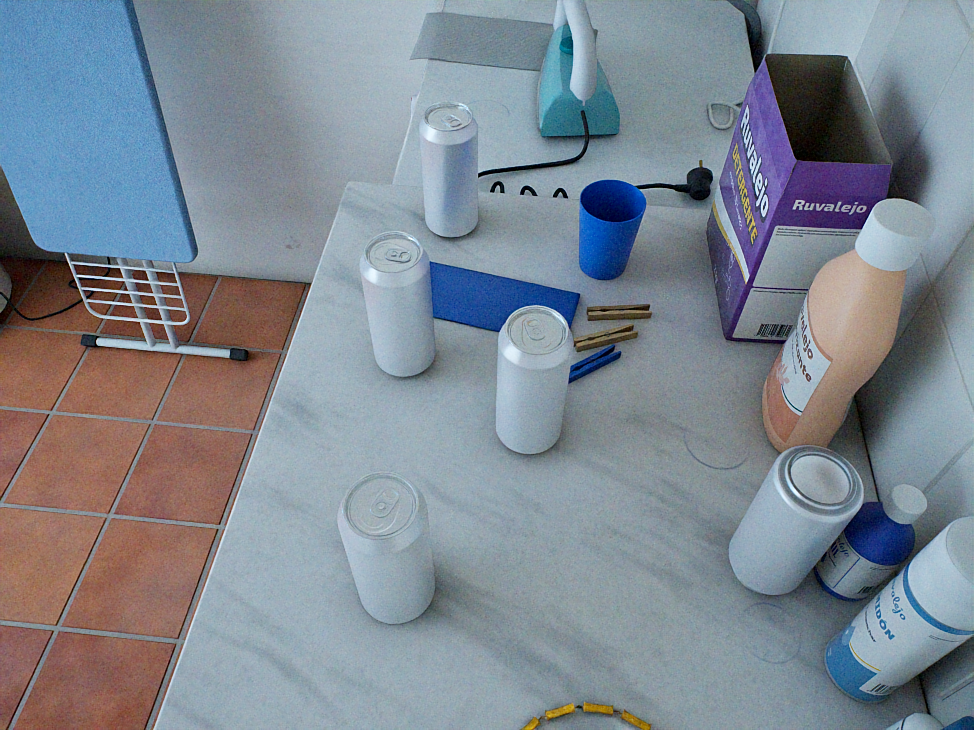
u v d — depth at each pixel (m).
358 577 0.603
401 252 0.731
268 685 0.635
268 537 0.716
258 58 1.621
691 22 1.360
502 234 0.974
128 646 1.523
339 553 0.706
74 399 1.887
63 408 1.870
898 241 0.589
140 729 1.431
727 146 1.141
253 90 1.682
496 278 0.916
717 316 0.892
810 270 0.777
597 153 1.127
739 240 0.826
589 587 0.689
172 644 1.526
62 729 1.430
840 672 0.627
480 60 1.275
